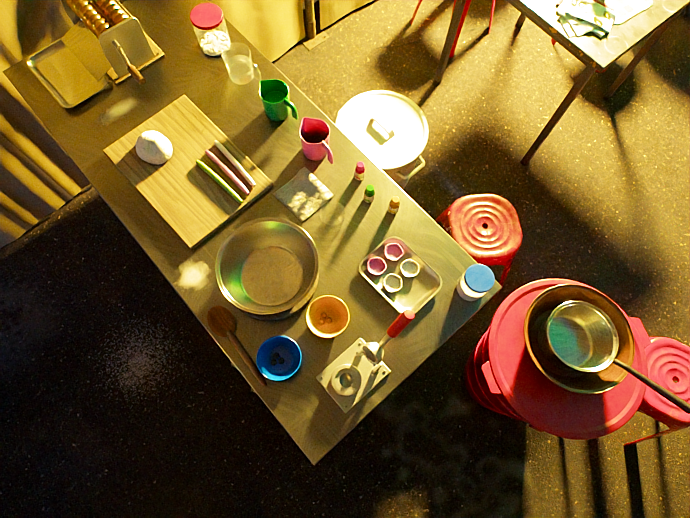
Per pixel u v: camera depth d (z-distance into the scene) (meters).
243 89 1.531
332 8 2.543
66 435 1.904
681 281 2.180
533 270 2.185
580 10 1.724
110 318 2.072
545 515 1.837
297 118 1.440
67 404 1.945
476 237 1.748
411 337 1.263
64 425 1.917
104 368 1.997
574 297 1.387
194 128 1.453
